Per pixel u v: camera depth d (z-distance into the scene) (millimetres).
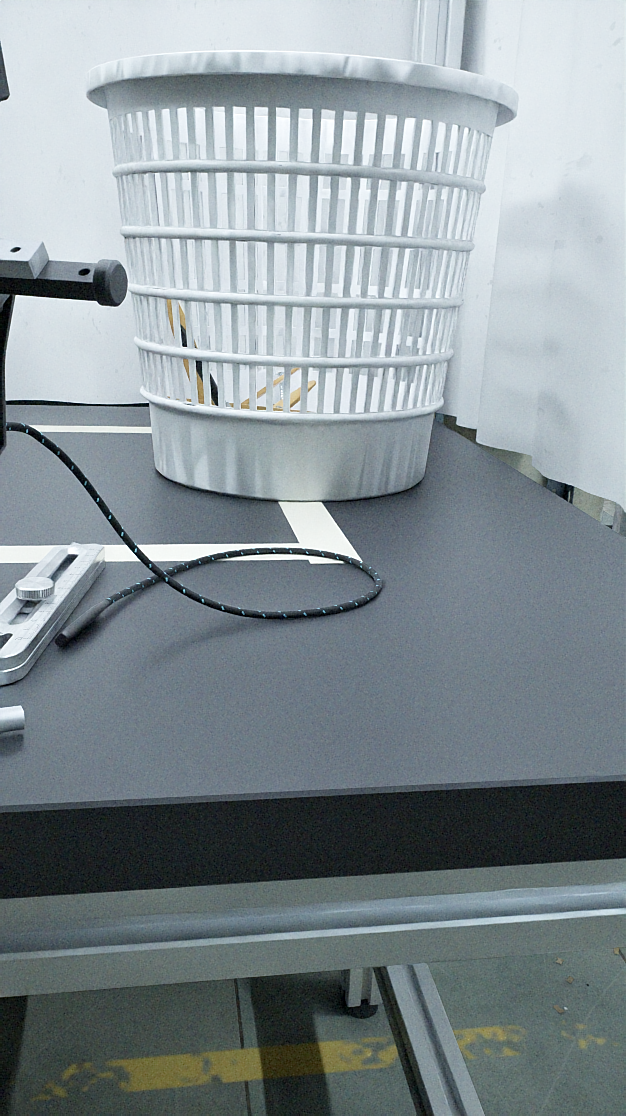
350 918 344
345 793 309
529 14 778
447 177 603
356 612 461
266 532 585
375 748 335
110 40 919
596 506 1906
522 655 419
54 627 417
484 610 471
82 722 345
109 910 320
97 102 685
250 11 925
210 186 581
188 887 322
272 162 566
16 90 934
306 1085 1145
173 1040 1201
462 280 675
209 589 484
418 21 928
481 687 386
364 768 322
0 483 674
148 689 372
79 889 304
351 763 325
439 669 402
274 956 336
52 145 947
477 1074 1170
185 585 488
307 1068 1167
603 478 704
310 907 345
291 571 516
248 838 308
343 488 659
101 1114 1096
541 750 339
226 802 303
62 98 931
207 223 794
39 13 912
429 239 614
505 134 879
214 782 310
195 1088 1134
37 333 1008
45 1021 1222
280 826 309
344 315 606
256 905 329
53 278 273
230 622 442
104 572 502
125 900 320
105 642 414
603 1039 1231
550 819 324
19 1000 1254
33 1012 1236
